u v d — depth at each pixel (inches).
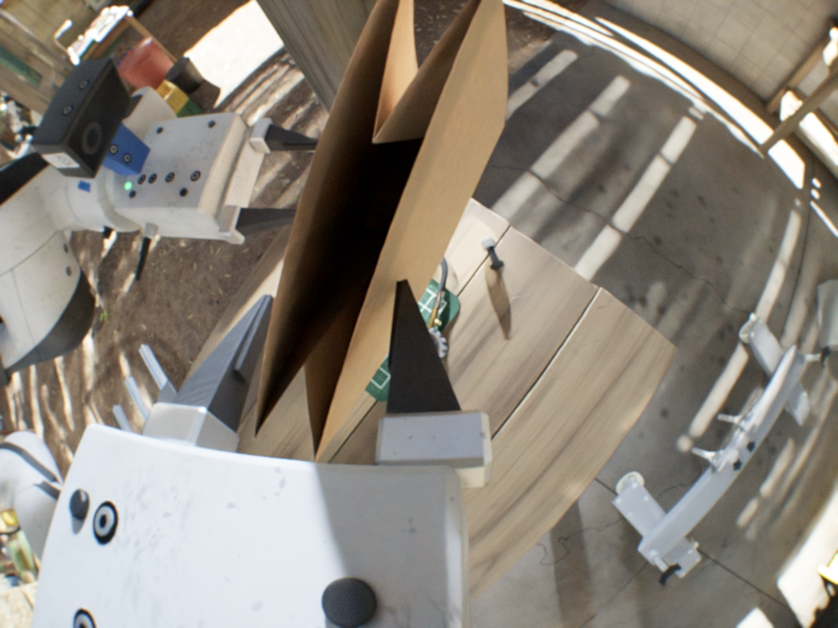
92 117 4.48
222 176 7.45
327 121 2.35
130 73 64.54
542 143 55.73
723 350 43.50
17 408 81.03
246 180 8.43
